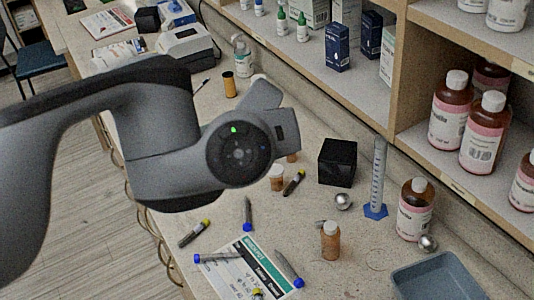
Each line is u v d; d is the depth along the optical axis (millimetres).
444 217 1095
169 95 501
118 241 2333
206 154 469
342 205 1148
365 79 947
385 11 1013
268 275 1042
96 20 2195
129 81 471
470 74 835
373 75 956
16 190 340
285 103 1547
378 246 1077
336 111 1353
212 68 1764
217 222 1175
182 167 487
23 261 343
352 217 1151
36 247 354
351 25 1014
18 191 341
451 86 699
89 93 429
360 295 984
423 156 760
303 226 1143
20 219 337
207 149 469
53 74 3742
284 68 1544
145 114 492
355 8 991
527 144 759
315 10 1101
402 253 1056
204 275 1055
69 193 2634
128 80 471
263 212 1189
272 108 676
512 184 659
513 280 962
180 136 507
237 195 1242
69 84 425
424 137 795
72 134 3074
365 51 1010
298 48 1069
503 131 656
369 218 1144
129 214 2471
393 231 1107
